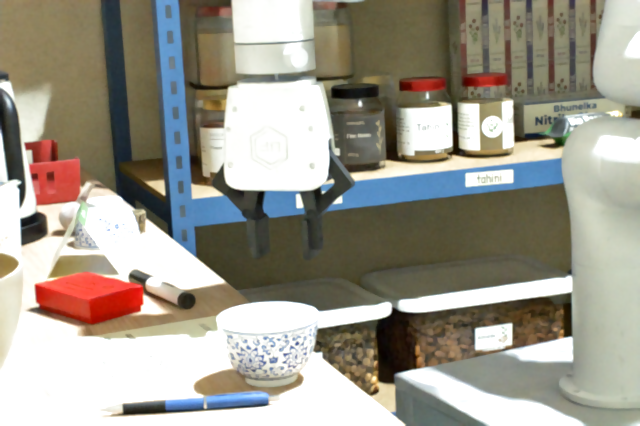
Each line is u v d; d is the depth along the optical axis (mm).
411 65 2562
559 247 2746
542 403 1449
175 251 1593
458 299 2238
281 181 1221
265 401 1028
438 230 2645
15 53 2307
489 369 1573
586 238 1413
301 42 1197
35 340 1244
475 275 2392
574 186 1419
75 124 2364
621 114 2346
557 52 2573
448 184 2135
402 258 2629
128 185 2304
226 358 1154
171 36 1938
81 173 2224
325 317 2163
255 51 1192
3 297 990
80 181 2143
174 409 1025
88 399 1068
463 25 2495
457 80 2529
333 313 2192
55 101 2345
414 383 1537
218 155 2071
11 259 1066
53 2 2314
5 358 1027
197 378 1107
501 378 1539
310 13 1206
